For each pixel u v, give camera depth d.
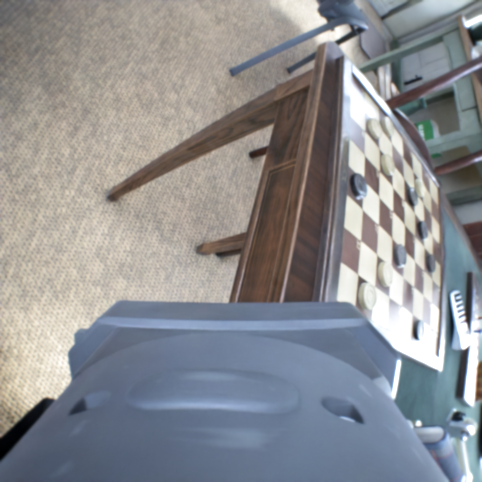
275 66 1.689
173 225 1.161
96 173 1.007
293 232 0.370
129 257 1.040
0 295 0.772
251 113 0.620
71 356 0.128
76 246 0.936
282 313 0.135
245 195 1.397
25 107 0.875
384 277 0.443
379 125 0.520
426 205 0.625
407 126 1.128
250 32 1.611
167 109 1.214
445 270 0.632
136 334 0.119
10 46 0.857
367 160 0.483
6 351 0.756
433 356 0.540
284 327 0.126
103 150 1.032
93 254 0.966
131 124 1.110
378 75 2.079
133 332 0.121
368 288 0.412
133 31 1.159
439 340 0.573
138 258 1.059
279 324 0.127
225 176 1.344
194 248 1.201
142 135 1.132
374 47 2.732
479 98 1.396
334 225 0.388
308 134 0.427
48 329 0.842
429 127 1.727
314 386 0.053
